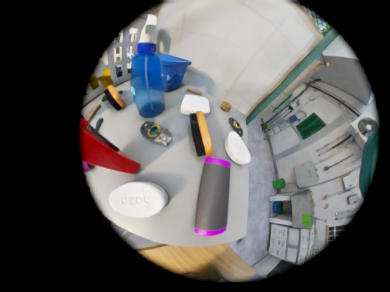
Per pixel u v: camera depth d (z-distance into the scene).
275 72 0.235
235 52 0.191
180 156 0.119
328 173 0.529
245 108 0.439
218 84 0.323
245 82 0.299
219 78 0.299
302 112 1.549
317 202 0.434
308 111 1.355
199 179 0.115
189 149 0.137
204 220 0.060
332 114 0.679
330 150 0.640
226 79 0.299
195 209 0.077
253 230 0.563
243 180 0.161
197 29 0.102
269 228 0.633
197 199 0.091
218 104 0.293
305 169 0.950
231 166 0.168
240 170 0.174
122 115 0.061
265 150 2.061
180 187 0.088
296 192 0.873
